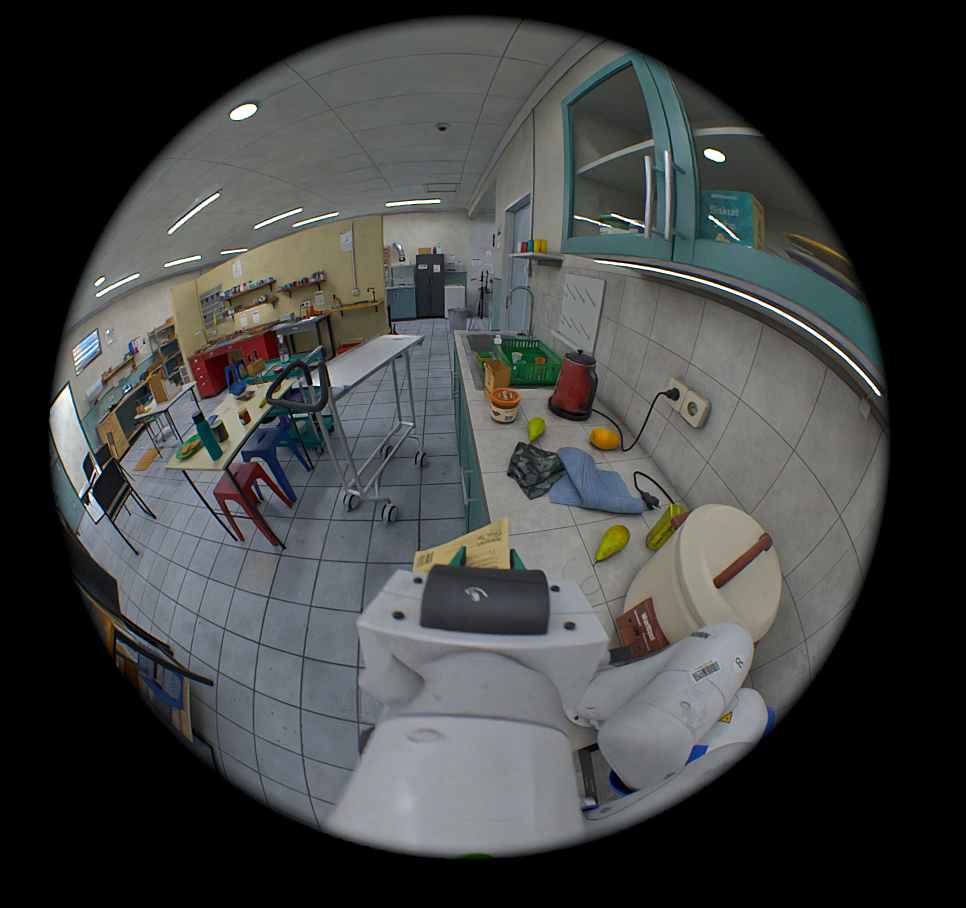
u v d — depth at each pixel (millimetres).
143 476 1419
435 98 733
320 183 2092
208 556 1063
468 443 1068
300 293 2974
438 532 1491
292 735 394
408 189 3219
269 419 2378
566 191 499
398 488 1762
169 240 1037
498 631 97
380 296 3245
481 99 764
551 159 952
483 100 778
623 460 748
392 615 105
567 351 1343
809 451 185
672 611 229
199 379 2719
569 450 711
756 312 286
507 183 1854
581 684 85
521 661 88
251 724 328
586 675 85
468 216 5012
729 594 170
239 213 1846
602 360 1019
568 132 346
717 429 472
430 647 92
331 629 947
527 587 110
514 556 233
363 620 98
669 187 171
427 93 651
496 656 87
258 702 470
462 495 1691
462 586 112
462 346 1591
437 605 104
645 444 787
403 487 1772
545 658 88
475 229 5303
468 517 1310
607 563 475
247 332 2897
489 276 6119
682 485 605
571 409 911
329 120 724
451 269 5892
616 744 67
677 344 586
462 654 88
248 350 2744
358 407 2639
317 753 357
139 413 1270
